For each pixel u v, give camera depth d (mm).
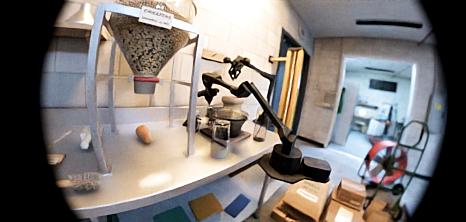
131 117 644
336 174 1654
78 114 408
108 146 375
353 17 1560
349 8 1396
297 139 3105
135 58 360
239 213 827
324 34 2490
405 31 1166
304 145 2740
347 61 3827
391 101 3619
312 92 2912
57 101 314
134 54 356
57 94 311
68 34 279
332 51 2525
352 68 4463
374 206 655
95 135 235
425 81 1133
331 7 1538
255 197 1072
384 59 1733
